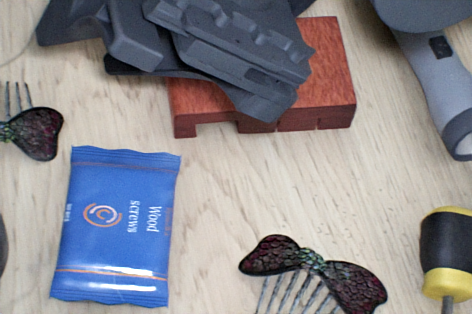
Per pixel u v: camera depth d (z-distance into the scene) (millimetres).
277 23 494
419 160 714
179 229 672
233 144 707
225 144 706
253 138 711
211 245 668
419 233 686
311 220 684
